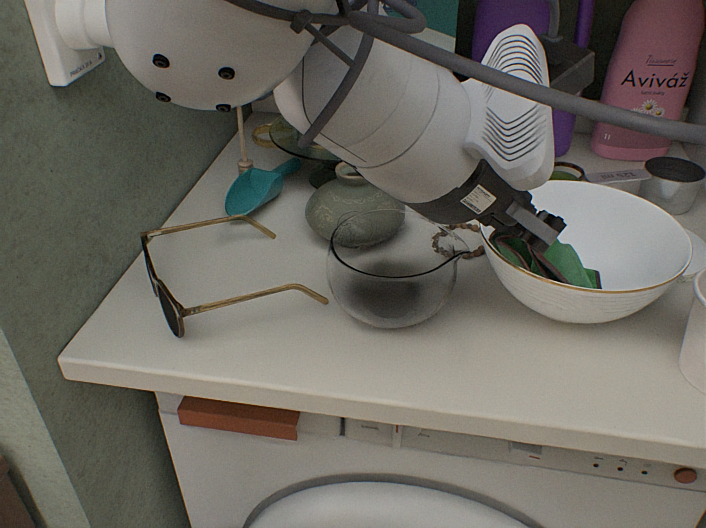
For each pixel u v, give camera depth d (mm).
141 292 622
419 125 311
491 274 641
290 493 788
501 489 693
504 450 649
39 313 526
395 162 324
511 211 400
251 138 910
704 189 778
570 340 561
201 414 665
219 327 579
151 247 686
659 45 750
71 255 562
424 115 310
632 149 826
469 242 688
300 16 205
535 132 315
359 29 218
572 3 917
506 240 537
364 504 701
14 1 463
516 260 515
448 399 507
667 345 555
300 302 607
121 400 677
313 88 285
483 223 424
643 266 592
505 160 322
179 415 672
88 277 591
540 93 189
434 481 720
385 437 672
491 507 730
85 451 617
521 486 684
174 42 213
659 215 587
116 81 605
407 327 577
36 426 553
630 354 546
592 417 491
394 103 293
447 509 688
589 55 383
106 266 620
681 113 872
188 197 773
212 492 803
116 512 692
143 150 669
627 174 719
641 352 548
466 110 335
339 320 586
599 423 486
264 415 660
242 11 203
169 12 204
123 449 692
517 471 671
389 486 708
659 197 720
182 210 748
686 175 748
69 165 546
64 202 544
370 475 736
